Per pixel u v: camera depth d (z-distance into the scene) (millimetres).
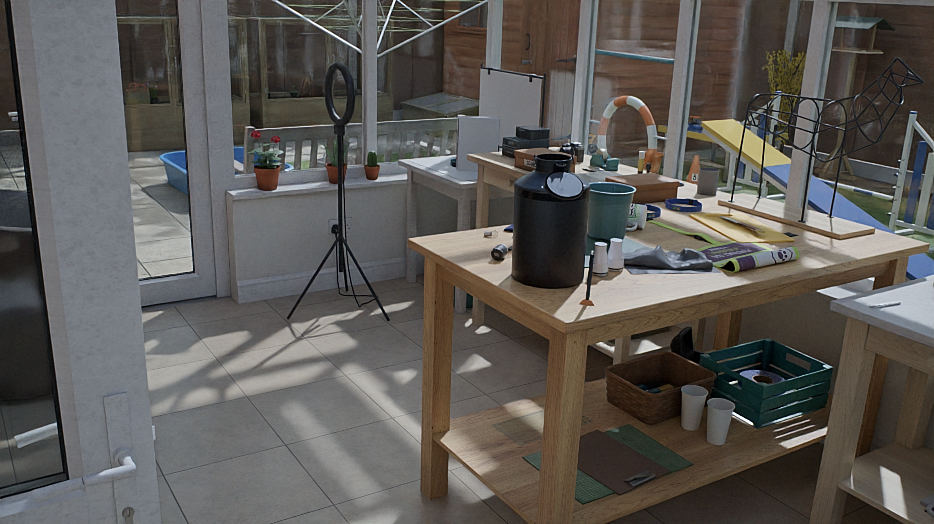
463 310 4570
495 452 2726
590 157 4222
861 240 2843
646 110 6082
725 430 2796
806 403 3030
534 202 2213
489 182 4141
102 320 1108
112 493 1180
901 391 3047
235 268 4562
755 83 9515
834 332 3254
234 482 2959
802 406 3023
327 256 4413
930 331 2342
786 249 2571
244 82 8927
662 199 3363
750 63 9533
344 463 3103
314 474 3026
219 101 4376
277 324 4344
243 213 4493
